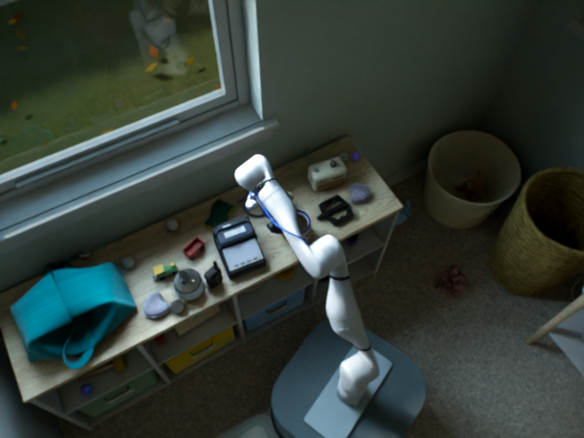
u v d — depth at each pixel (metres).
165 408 2.161
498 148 2.501
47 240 1.679
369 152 2.322
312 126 1.932
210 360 2.194
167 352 1.940
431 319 2.358
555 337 2.136
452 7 1.807
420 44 1.880
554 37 2.082
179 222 1.879
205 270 1.788
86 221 1.703
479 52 2.133
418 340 2.311
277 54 1.548
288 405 1.883
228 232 1.747
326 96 1.832
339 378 1.921
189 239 1.846
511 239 2.195
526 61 2.257
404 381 1.929
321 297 2.332
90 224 1.725
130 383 1.983
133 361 1.923
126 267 1.762
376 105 2.046
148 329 1.686
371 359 1.611
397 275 2.460
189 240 1.844
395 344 2.300
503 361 2.272
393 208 1.918
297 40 1.545
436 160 2.590
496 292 2.426
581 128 2.154
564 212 2.319
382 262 2.492
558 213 2.342
